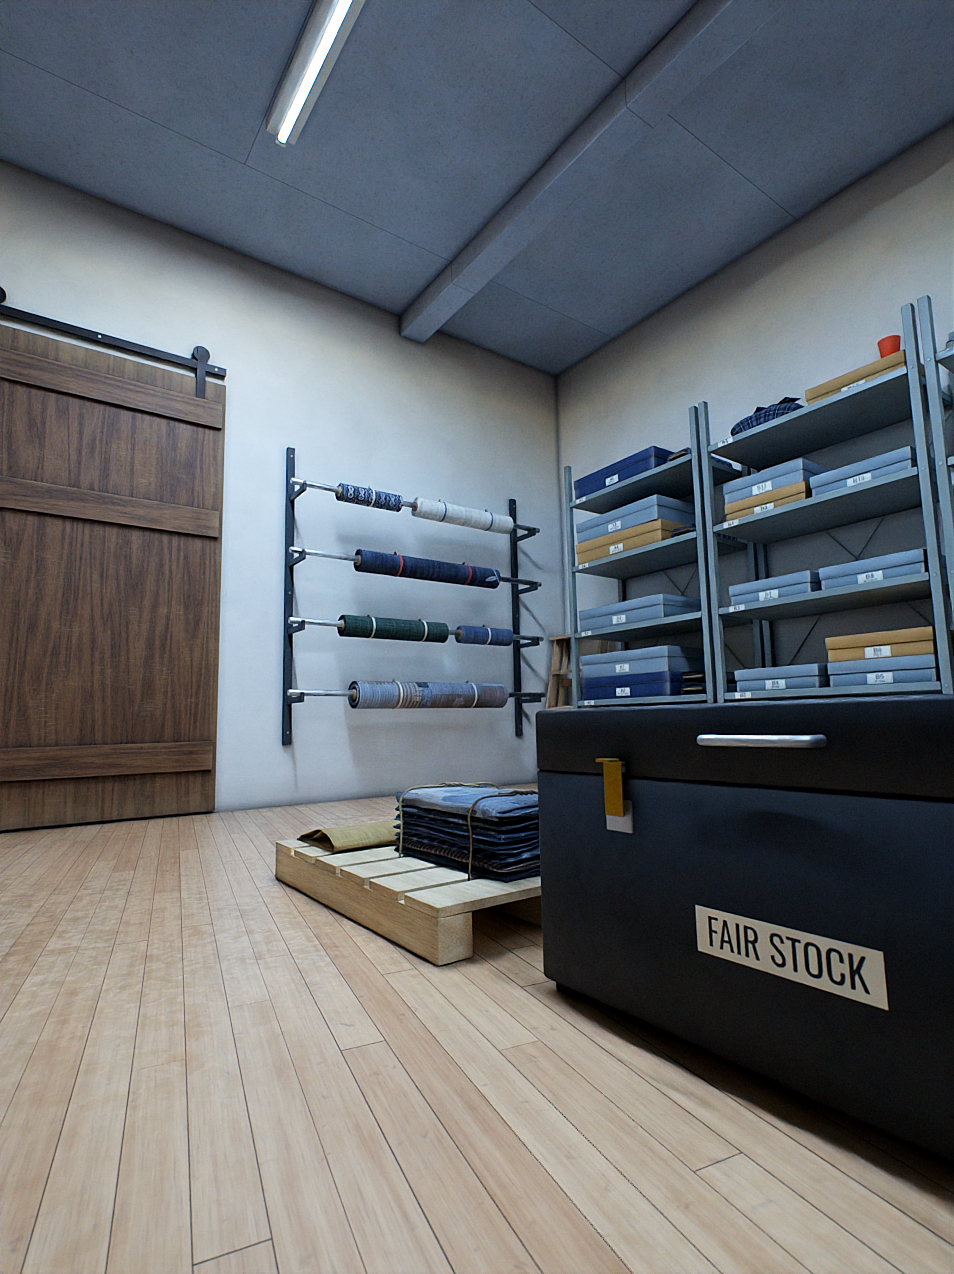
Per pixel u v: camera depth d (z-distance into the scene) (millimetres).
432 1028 843
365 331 3805
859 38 2392
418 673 3757
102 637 2813
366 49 2394
